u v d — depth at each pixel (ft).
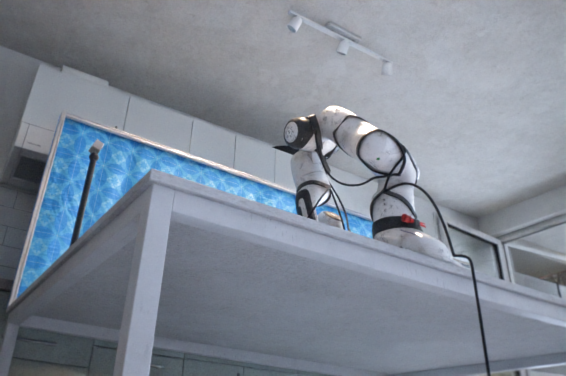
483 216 15.406
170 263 3.939
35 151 7.727
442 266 3.724
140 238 2.633
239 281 4.263
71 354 6.526
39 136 7.853
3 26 9.350
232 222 2.918
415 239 3.997
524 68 9.596
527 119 10.996
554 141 11.677
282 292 4.482
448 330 5.430
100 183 7.216
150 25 9.130
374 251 3.452
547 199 13.779
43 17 9.102
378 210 4.430
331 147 5.622
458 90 10.269
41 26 9.303
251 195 8.599
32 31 9.429
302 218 3.177
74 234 4.467
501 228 14.753
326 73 10.012
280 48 9.462
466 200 14.513
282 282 4.222
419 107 10.825
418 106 10.796
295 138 5.389
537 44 9.029
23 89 9.721
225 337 6.399
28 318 5.838
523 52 9.227
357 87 10.343
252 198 8.594
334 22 8.834
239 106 11.119
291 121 5.471
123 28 9.234
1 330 6.226
